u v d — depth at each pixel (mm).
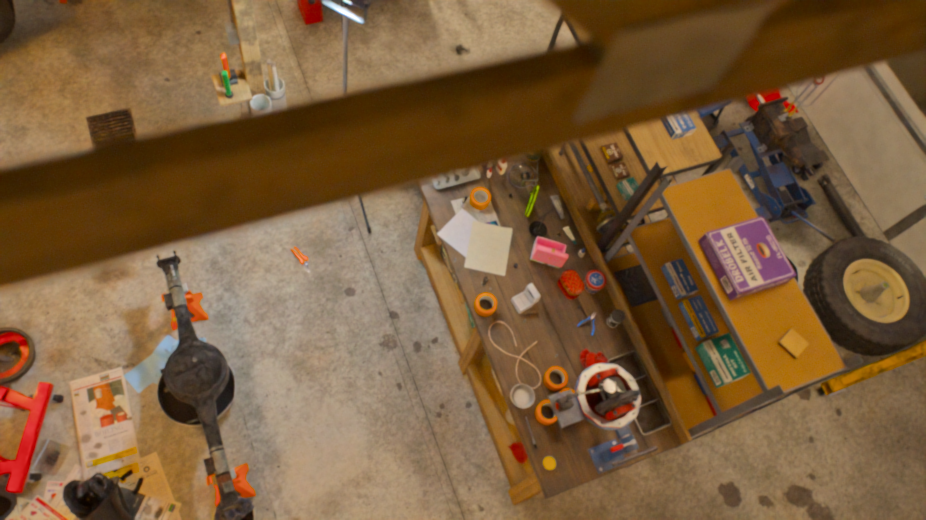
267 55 5305
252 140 634
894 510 4551
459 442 4351
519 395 3592
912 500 4593
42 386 3989
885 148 5184
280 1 5523
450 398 4452
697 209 3260
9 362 4188
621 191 3706
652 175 3288
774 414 4702
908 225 5180
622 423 3276
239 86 4000
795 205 5237
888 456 4692
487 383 4315
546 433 3547
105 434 4097
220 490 3706
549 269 3915
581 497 4318
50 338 4274
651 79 778
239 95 3977
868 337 4366
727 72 831
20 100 4881
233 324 4456
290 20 5463
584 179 4182
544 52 719
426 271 4777
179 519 3974
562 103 756
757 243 3139
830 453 4646
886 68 5007
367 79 5340
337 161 698
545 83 710
